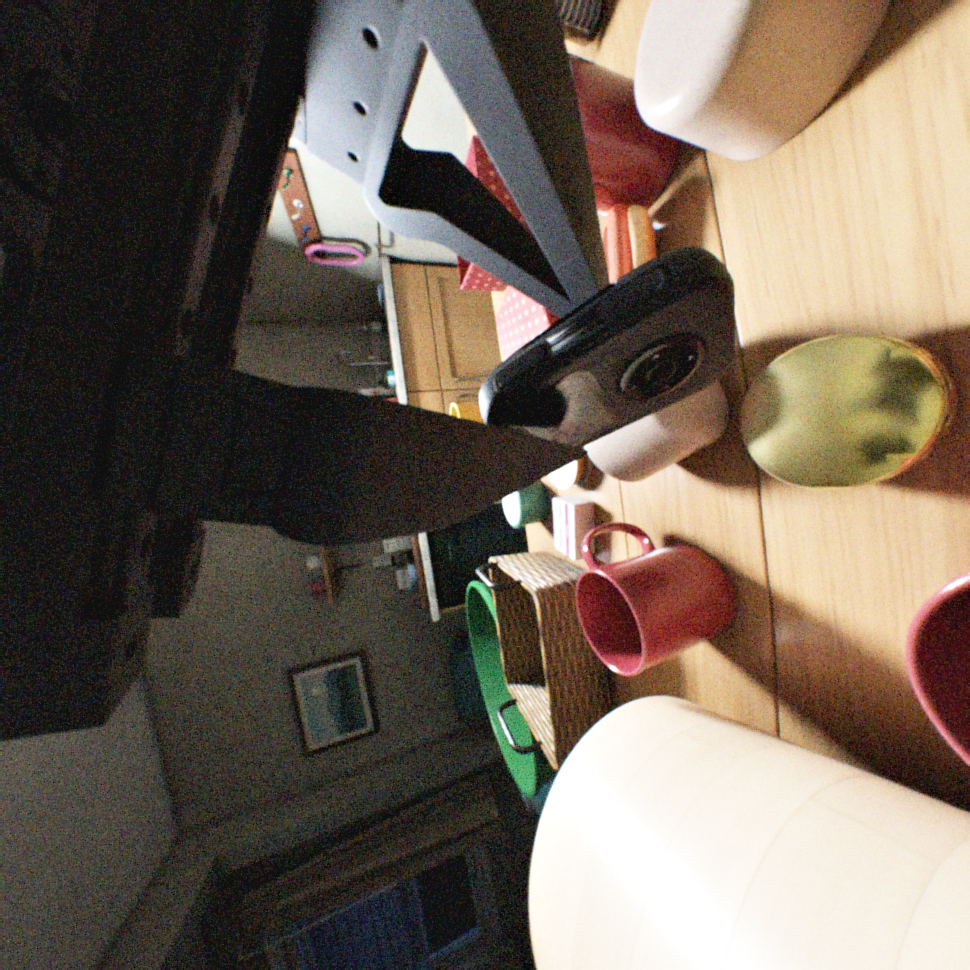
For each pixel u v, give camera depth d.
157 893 1.235
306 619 1.719
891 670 0.145
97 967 1.020
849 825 0.095
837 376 0.128
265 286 1.397
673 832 0.119
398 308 1.361
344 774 1.750
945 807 0.100
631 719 0.192
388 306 1.329
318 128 0.055
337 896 1.575
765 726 0.209
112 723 1.260
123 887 1.164
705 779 0.132
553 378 0.076
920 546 0.131
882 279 0.130
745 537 0.209
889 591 0.143
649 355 0.072
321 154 0.060
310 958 1.742
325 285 1.468
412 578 1.420
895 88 0.116
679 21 0.125
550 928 0.137
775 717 0.202
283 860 1.625
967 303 0.110
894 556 0.140
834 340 0.128
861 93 0.125
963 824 0.090
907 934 0.069
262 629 1.644
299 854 1.653
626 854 0.124
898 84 0.115
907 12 0.110
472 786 1.953
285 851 1.631
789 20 0.107
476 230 0.072
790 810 0.106
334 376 1.806
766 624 0.202
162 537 0.051
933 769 0.133
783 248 0.163
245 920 1.439
